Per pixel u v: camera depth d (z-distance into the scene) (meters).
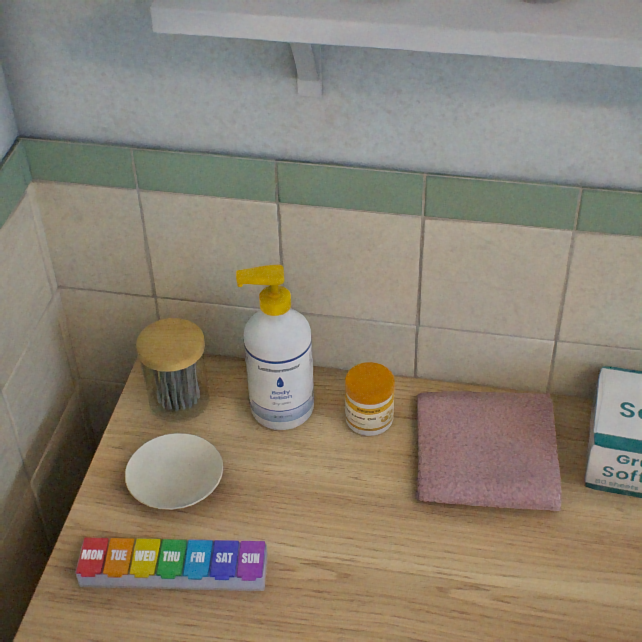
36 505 1.329
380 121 1.095
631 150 1.066
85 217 1.237
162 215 1.215
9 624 1.283
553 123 1.062
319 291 1.248
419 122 1.088
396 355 1.293
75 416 1.419
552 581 1.098
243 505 1.174
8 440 1.224
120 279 1.291
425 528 1.148
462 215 1.142
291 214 1.181
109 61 1.105
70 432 1.407
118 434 1.251
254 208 1.185
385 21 0.862
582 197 1.101
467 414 1.231
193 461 1.214
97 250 1.267
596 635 1.053
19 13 1.087
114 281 1.295
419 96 1.068
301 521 1.157
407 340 1.274
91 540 1.114
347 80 1.071
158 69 1.101
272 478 1.200
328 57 1.058
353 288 1.235
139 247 1.253
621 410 1.165
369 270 1.214
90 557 1.099
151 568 1.088
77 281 1.306
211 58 1.082
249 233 1.209
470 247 1.168
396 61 1.048
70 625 1.073
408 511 1.164
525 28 0.850
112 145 1.170
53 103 1.152
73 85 1.132
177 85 1.110
